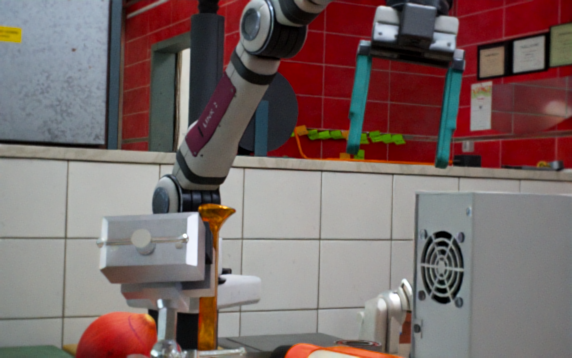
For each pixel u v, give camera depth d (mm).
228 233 2761
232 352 756
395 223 3024
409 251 3050
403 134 6515
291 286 2855
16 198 2486
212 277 783
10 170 2479
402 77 6510
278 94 2882
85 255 2569
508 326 611
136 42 8038
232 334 2767
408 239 3050
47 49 2673
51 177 2528
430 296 640
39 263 2513
